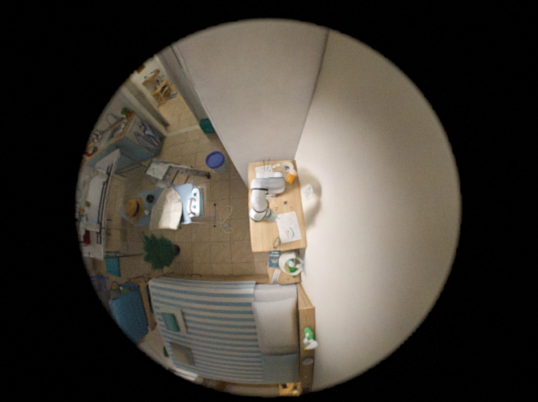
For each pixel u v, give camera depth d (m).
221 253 1.786
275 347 1.067
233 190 1.972
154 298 1.177
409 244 0.182
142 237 1.851
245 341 1.081
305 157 0.844
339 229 0.484
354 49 0.177
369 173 0.294
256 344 1.071
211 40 0.239
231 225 1.865
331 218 0.551
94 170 0.956
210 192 1.976
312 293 0.872
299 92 0.522
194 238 1.837
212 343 1.068
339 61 0.261
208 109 0.574
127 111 1.246
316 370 0.589
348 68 0.241
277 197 1.054
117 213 1.961
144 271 1.726
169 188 1.069
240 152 1.015
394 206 0.223
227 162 1.994
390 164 0.220
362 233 0.343
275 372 0.874
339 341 0.400
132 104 1.230
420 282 0.140
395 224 0.222
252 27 0.213
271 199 1.052
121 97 0.999
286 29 0.224
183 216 1.012
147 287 1.435
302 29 0.218
